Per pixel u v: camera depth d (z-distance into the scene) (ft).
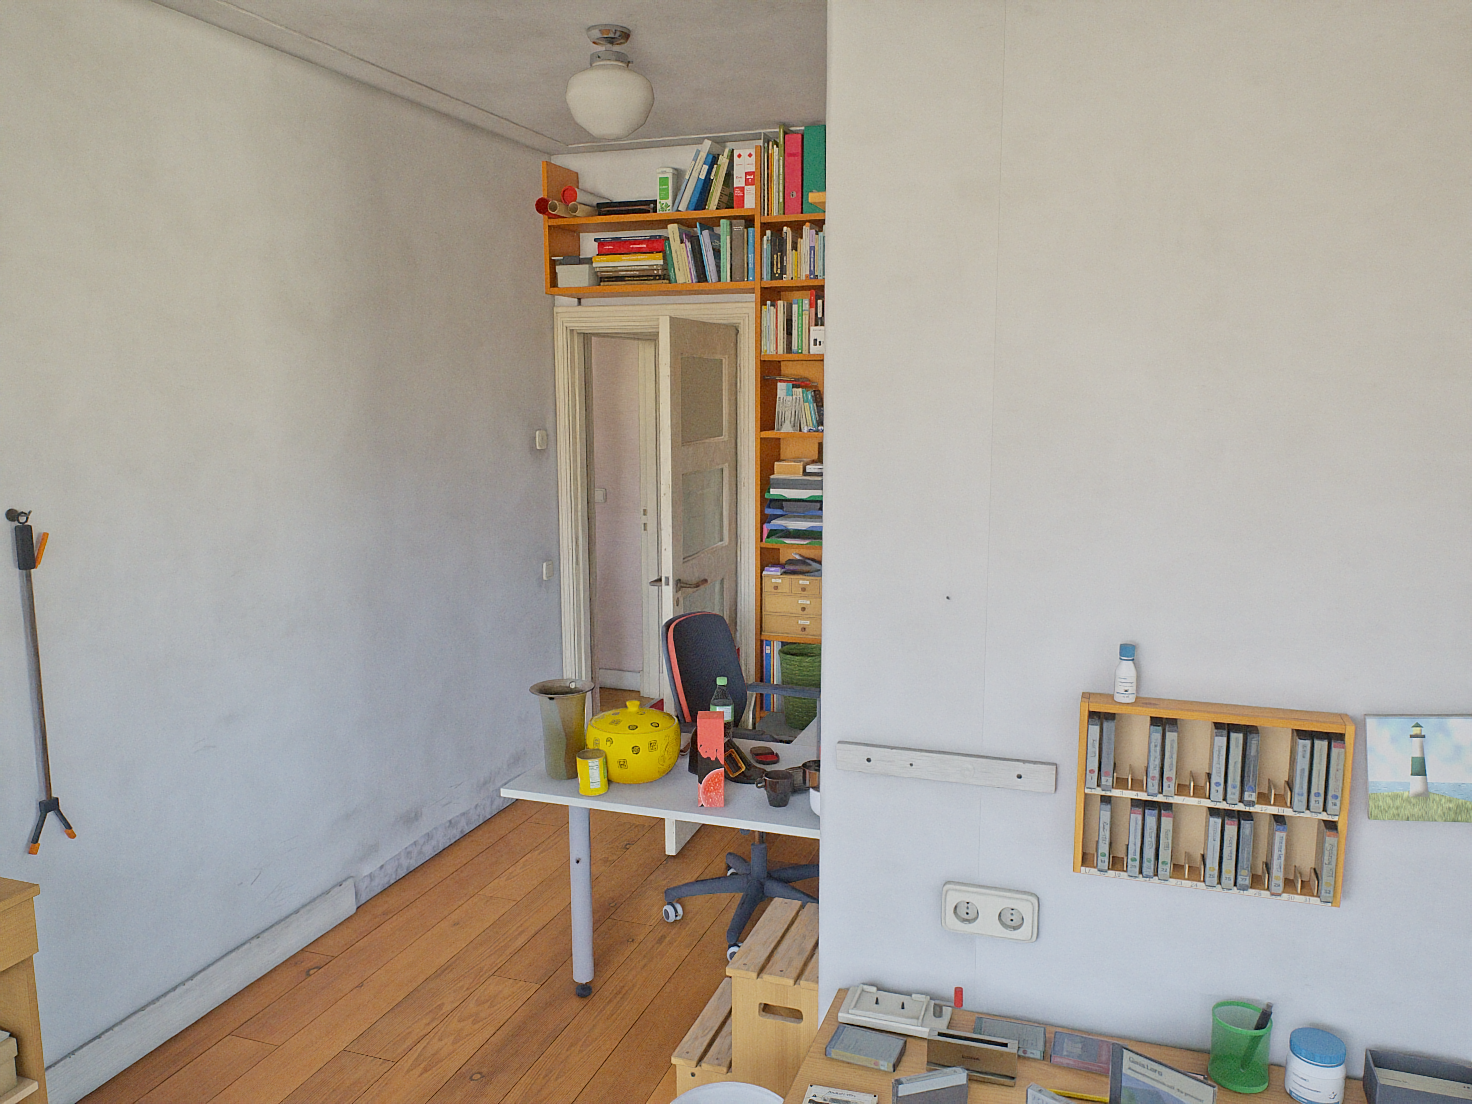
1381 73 4.890
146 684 9.893
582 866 10.718
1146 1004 5.807
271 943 11.442
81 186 9.055
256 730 11.182
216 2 9.552
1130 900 5.758
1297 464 5.217
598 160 15.943
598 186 15.999
